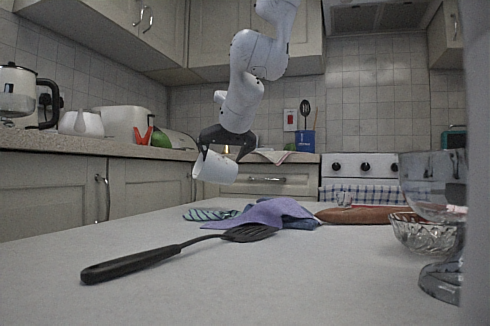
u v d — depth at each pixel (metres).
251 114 0.588
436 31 1.438
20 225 0.560
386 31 1.671
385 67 1.678
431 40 1.531
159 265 0.332
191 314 0.219
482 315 0.080
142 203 0.962
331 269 0.327
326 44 1.785
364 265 0.340
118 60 1.590
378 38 1.690
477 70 0.088
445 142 1.459
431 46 1.538
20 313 0.197
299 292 0.264
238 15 1.636
